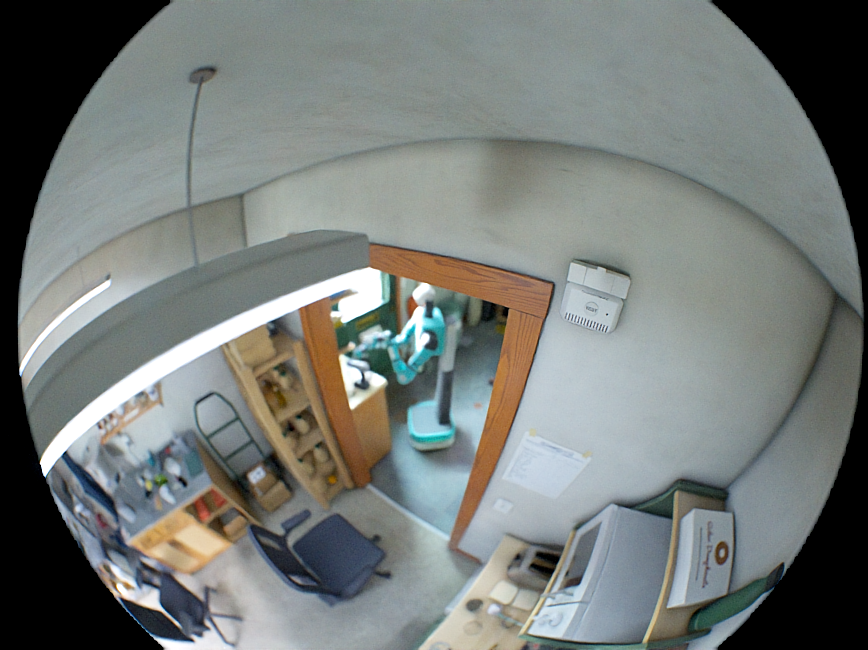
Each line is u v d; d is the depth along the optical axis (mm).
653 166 274
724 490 299
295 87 144
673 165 222
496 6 54
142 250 705
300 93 161
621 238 369
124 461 569
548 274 480
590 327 430
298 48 80
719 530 180
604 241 390
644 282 371
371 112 268
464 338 4326
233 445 1600
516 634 462
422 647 422
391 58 125
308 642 547
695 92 50
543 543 861
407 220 615
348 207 712
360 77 155
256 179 768
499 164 438
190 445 1107
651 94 90
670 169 246
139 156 93
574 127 247
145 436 816
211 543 860
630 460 498
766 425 204
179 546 558
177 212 852
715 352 305
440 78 168
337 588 854
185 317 104
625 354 439
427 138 454
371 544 1185
